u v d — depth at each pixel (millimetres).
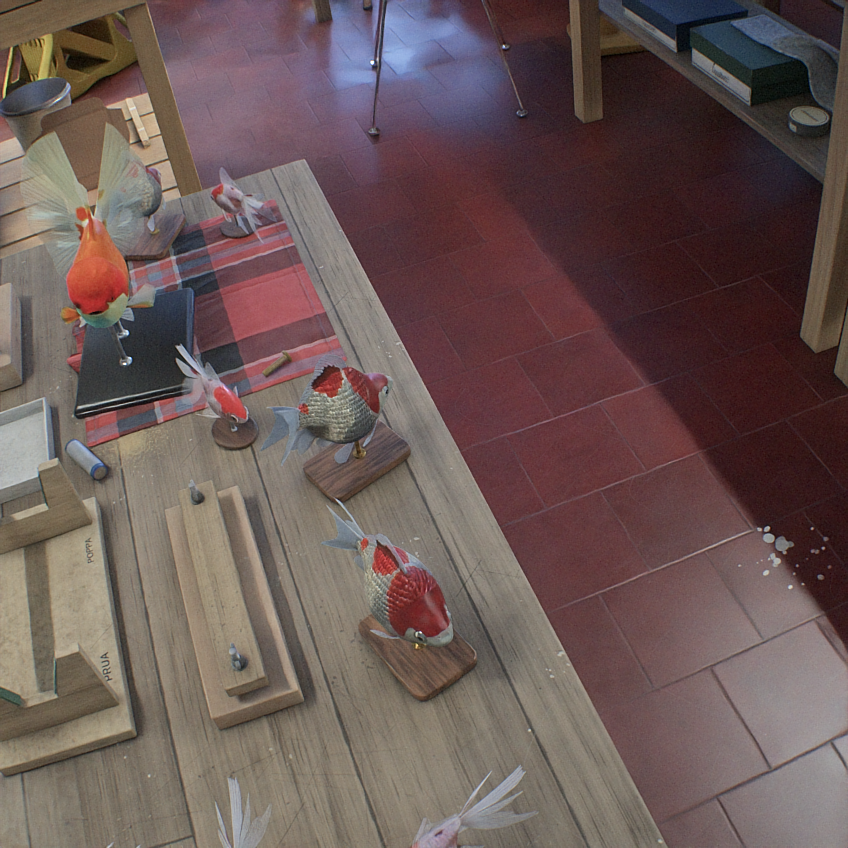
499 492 1764
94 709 614
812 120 1862
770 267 2118
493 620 648
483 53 3055
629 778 556
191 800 578
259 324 900
